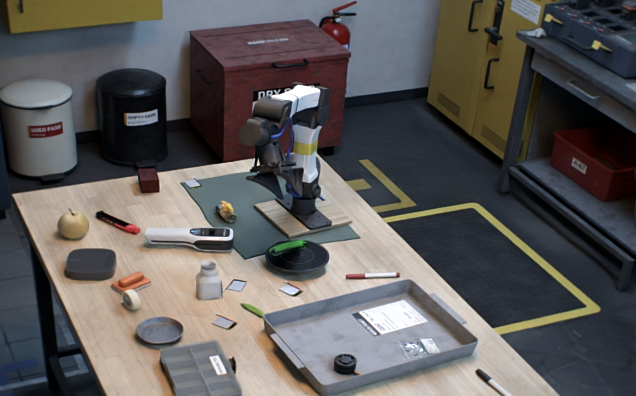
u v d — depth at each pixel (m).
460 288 4.170
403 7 5.322
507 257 4.376
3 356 3.687
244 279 2.796
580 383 3.708
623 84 3.938
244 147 4.837
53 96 4.570
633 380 3.736
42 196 3.114
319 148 5.145
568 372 3.758
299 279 2.808
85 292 2.713
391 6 5.291
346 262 2.889
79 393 3.541
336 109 4.910
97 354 2.501
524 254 4.406
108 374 2.441
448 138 5.304
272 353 2.535
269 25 4.981
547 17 4.203
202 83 4.871
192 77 4.987
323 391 2.390
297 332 2.605
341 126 4.980
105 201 3.106
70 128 4.701
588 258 4.408
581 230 4.599
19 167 4.728
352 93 5.518
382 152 5.140
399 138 5.278
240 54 4.664
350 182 4.868
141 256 2.867
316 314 2.661
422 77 5.632
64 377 3.360
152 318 2.598
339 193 3.211
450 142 5.267
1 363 3.655
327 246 2.953
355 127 5.361
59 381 3.343
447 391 2.446
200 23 4.940
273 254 2.816
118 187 3.180
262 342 2.570
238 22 5.014
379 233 3.025
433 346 2.580
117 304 2.675
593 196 4.493
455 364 2.532
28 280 4.086
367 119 5.447
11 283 4.063
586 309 4.089
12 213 4.497
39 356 3.696
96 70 4.879
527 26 4.554
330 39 4.865
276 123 2.603
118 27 4.794
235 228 3.008
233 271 2.826
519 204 4.768
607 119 4.908
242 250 2.910
